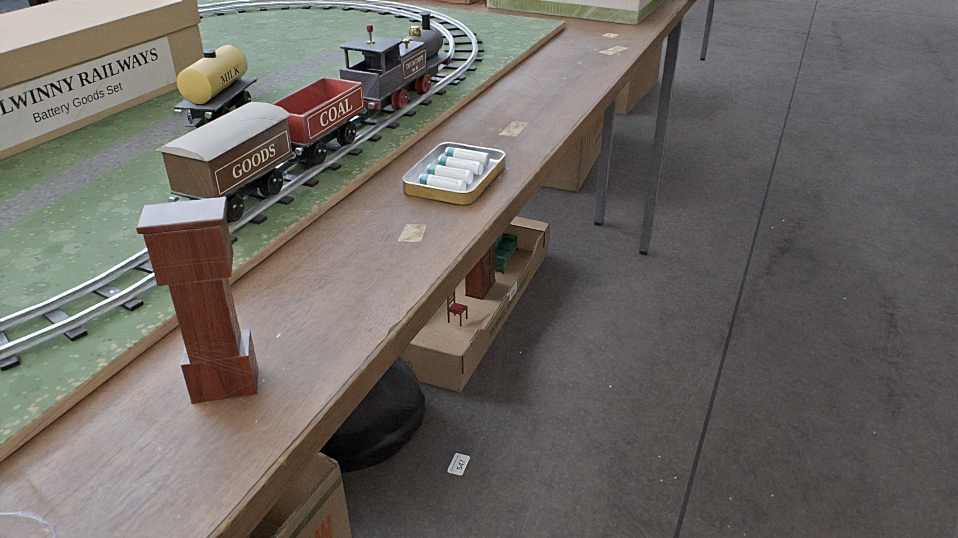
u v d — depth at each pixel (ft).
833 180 7.923
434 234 2.300
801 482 4.464
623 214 7.295
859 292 6.153
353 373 1.750
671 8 4.688
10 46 2.631
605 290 6.185
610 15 4.388
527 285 6.230
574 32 4.225
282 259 2.179
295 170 2.596
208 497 1.444
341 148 2.667
